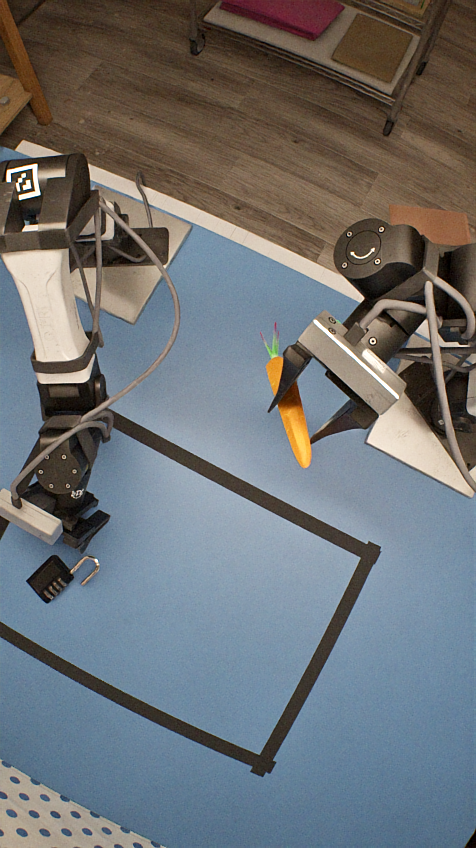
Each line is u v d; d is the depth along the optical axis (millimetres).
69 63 1991
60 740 766
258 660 796
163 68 1982
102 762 760
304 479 849
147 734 771
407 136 1931
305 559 826
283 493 845
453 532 835
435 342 401
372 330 472
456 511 841
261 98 1953
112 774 757
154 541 829
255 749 769
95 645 797
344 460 855
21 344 885
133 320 880
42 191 504
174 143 1906
